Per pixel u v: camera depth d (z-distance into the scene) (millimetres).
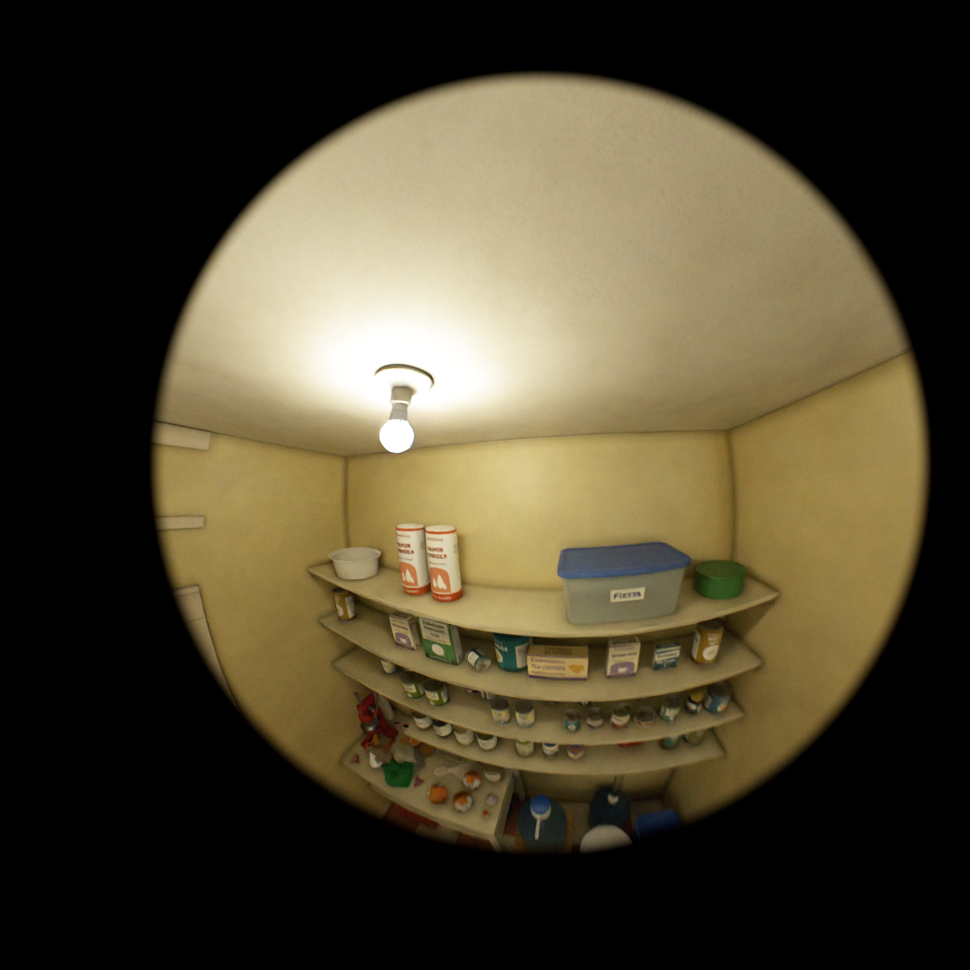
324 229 71
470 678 568
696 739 418
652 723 468
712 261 124
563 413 608
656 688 458
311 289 116
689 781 373
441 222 103
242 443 439
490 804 340
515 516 879
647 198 84
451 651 639
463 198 87
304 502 750
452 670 598
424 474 959
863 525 190
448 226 108
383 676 678
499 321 241
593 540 825
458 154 55
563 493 862
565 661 585
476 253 140
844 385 228
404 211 85
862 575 168
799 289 108
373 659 776
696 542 758
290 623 510
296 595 592
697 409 547
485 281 175
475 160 61
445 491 934
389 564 943
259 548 473
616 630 501
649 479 819
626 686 500
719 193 63
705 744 393
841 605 199
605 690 500
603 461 853
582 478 858
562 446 882
